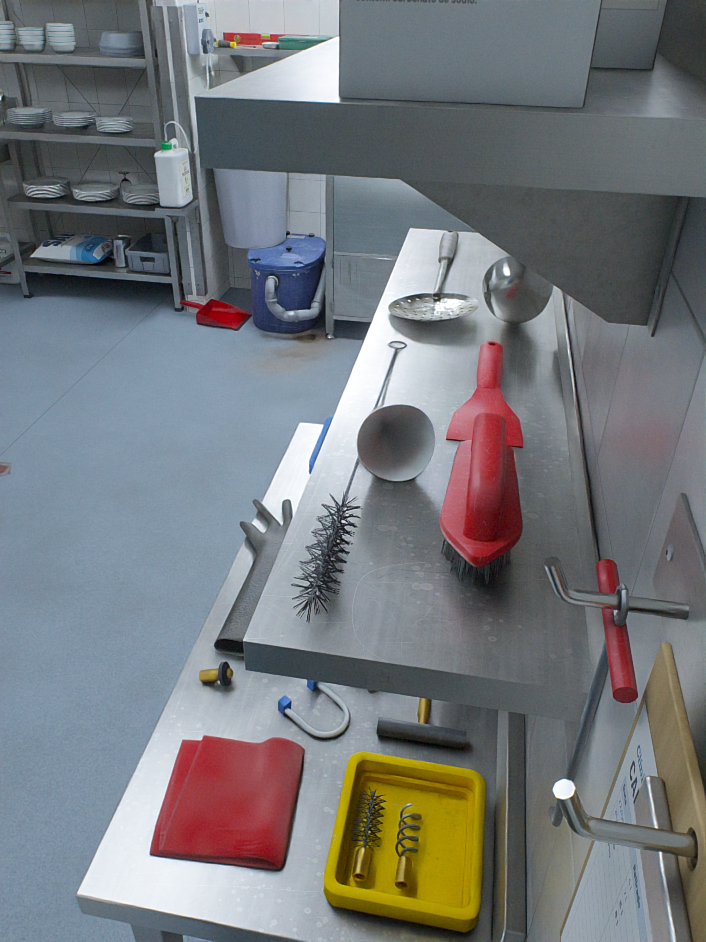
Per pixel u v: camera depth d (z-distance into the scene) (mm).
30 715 2036
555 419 785
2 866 1699
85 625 2313
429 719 980
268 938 764
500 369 838
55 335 4071
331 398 3531
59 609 2367
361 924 771
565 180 324
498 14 306
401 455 719
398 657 514
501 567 592
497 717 984
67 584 2462
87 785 1867
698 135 306
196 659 1058
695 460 350
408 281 1116
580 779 523
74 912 1619
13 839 1751
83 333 4098
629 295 463
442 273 1111
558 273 464
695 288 383
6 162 4527
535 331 972
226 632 1059
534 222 450
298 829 854
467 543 557
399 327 976
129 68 4107
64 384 3608
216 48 3763
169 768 915
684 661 322
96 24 4016
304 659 523
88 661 2195
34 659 2198
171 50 3610
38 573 2504
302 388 3609
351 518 641
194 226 4070
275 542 1246
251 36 3881
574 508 657
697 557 321
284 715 982
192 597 2420
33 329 4132
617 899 318
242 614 1090
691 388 370
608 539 523
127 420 3337
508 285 928
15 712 2044
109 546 2623
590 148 316
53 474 2982
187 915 775
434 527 632
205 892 795
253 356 3891
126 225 4607
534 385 847
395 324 984
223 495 2882
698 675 303
